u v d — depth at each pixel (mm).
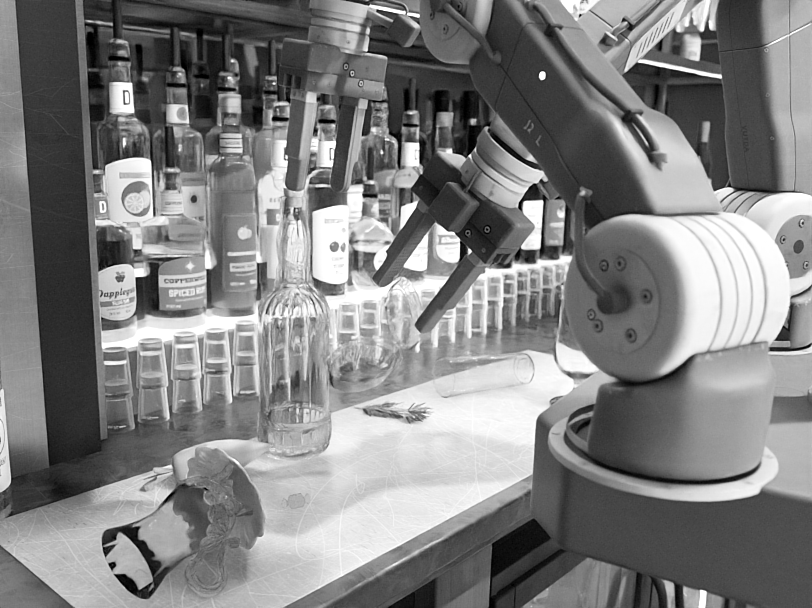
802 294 801
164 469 850
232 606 643
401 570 718
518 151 700
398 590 719
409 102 1454
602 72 559
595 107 517
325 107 1294
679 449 466
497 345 1494
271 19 1424
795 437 558
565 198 538
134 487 854
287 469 911
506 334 1582
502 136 704
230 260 1180
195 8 1316
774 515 474
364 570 703
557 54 550
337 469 914
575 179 528
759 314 479
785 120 767
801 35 756
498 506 835
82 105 902
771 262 487
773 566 479
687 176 507
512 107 582
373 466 925
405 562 723
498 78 593
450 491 864
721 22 778
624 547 527
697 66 2136
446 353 1429
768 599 484
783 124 766
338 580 686
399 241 797
